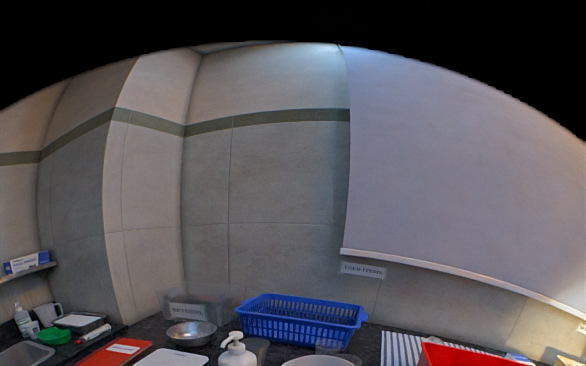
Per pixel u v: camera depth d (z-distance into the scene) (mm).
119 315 863
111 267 724
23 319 750
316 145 525
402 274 812
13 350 720
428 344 622
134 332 858
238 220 850
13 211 498
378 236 698
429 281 790
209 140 573
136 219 703
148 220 755
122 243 712
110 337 814
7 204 444
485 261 606
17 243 624
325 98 308
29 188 476
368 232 699
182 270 1087
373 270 841
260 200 764
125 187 564
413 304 876
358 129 394
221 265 1022
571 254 398
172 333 773
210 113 443
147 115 332
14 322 778
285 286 1007
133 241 752
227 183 733
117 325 875
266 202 765
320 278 935
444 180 455
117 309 844
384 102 242
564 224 333
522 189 334
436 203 534
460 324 851
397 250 710
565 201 255
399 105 236
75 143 332
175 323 929
